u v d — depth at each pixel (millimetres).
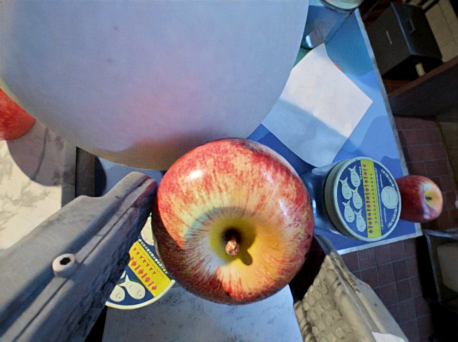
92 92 59
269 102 106
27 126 186
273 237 56
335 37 323
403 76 1474
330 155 274
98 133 78
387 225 162
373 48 1475
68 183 209
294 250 56
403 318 1154
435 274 1119
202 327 339
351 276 56
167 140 87
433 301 1132
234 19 56
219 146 61
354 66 317
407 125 1450
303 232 56
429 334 1159
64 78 55
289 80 289
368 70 320
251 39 64
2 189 188
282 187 53
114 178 230
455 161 1461
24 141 200
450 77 923
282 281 59
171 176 60
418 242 1271
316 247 71
